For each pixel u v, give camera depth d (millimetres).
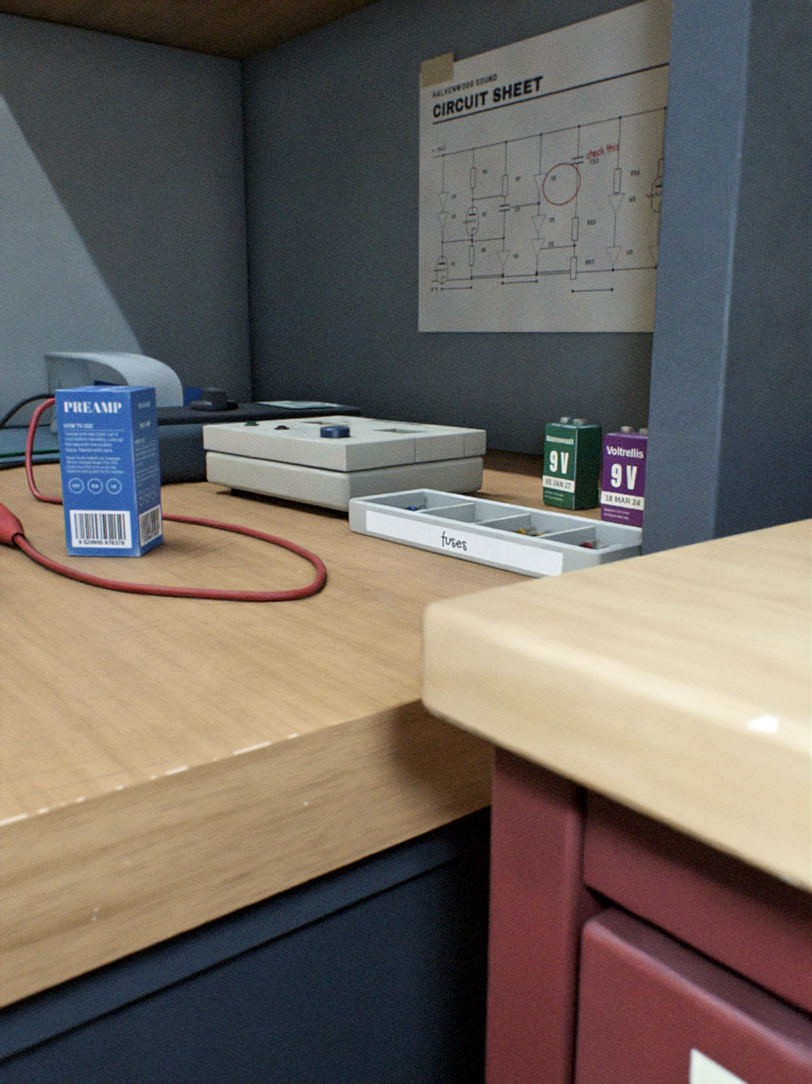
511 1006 173
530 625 147
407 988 353
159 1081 292
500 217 754
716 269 311
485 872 370
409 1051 360
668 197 321
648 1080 147
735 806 116
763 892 131
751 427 329
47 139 911
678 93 313
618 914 155
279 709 244
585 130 679
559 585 170
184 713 241
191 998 294
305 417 653
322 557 410
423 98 804
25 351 931
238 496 562
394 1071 357
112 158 951
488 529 391
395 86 834
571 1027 164
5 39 874
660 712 123
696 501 328
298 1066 326
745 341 318
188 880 217
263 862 230
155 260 996
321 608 334
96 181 945
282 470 515
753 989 138
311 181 950
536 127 713
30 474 554
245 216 1051
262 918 277
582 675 133
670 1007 141
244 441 537
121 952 210
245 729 232
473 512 462
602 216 677
